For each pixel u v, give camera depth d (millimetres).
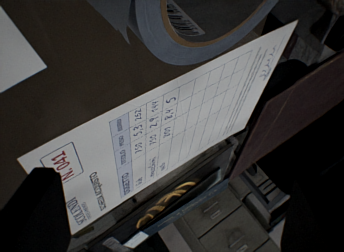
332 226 75
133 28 144
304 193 87
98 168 306
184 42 162
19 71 167
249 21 186
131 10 130
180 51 165
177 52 164
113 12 133
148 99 268
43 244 87
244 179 2232
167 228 2985
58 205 97
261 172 2700
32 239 80
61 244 100
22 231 75
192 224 2385
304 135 1297
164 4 133
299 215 90
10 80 168
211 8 189
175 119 331
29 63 167
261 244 2337
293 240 95
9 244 70
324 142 1273
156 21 138
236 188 2629
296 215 93
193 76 287
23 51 160
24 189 86
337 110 1288
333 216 78
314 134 1289
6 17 141
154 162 386
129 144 309
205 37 176
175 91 287
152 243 2890
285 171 1293
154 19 136
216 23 184
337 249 70
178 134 366
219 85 335
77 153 262
